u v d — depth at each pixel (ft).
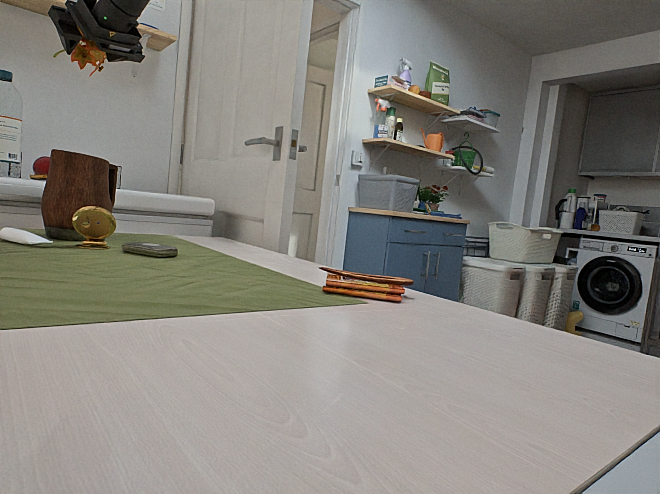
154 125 6.237
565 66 11.586
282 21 4.333
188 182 6.286
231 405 0.846
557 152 13.371
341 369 1.100
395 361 1.205
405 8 8.997
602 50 10.902
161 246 2.638
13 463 0.607
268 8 4.529
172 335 1.221
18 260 2.043
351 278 2.190
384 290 2.044
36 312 1.287
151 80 6.133
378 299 2.057
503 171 12.146
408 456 0.733
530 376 1.202
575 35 10.717
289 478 0.640
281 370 1.051
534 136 12.185
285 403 0.879
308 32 4.056
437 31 9.697
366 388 0.998
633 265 12.091
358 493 0.623
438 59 9.841
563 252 14.575
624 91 13.286
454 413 0.917
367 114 8.732
